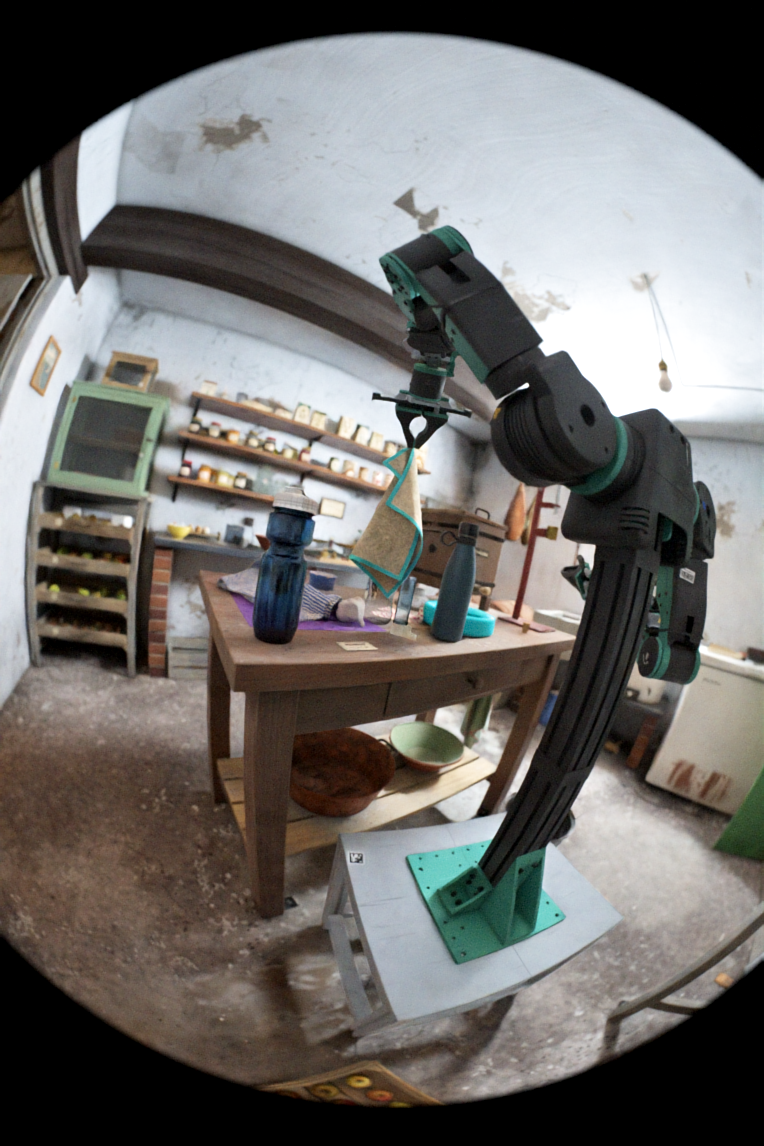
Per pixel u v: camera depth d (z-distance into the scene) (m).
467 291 0.213
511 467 0.294
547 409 0.225
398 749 1.060
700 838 0.700
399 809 0.850
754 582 1.254
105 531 1.269
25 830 0.281
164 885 0.457
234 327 1.722
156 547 1.487
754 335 0.530
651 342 1.039
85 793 0.602
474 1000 0.146
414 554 0.596
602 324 1.099
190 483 1.652
